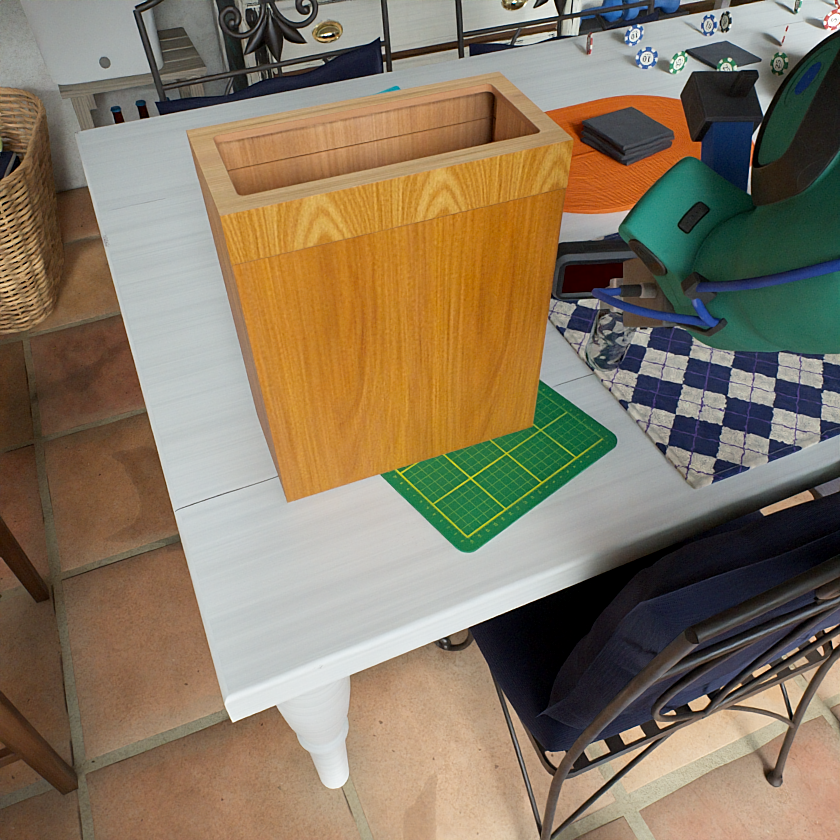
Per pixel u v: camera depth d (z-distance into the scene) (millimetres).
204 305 963
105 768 1329
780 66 1381
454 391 725
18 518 1693
